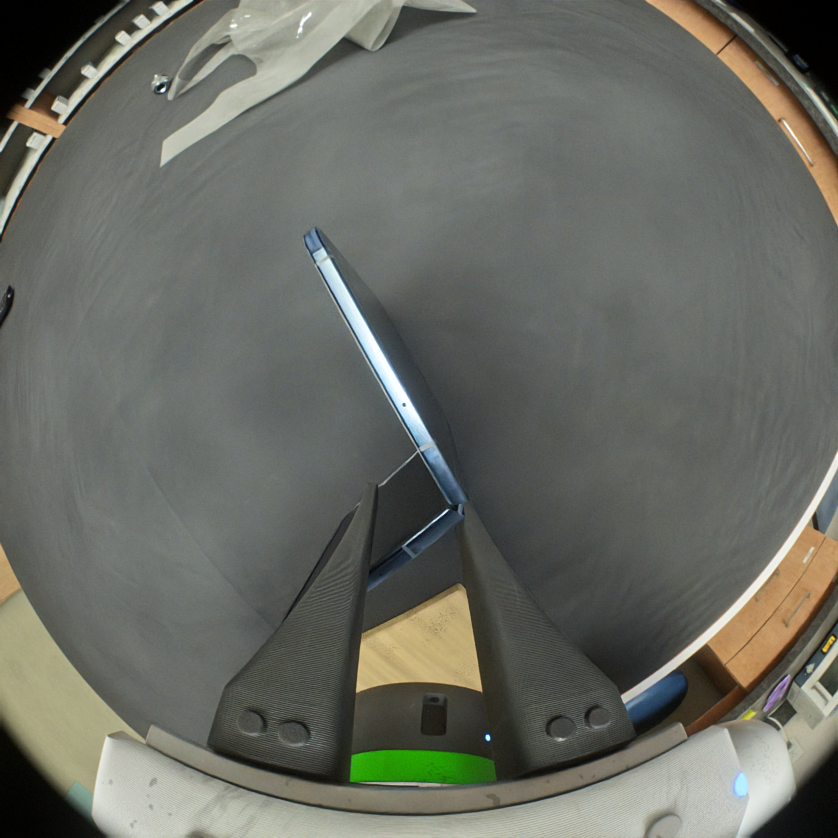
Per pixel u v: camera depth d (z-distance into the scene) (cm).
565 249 18.4
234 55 14.8
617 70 14.8
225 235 18.6
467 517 9.5
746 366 18.9
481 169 17.7
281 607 22.7
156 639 24.8
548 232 18.3
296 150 17.5
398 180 18.0
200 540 22.1
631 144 16.6
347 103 16.8
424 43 15.3
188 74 14.8
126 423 20.8
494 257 18.7
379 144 17.5
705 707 61.9
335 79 16.3
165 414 20.6
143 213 18.1
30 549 25.5
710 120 14.7
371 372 19.9
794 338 18.1
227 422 20.6
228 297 19.3
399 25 14.7
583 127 16.6
